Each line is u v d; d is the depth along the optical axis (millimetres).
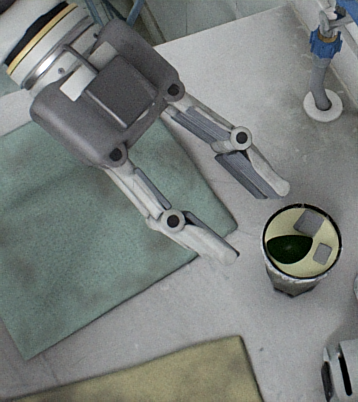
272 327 813
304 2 1049
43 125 459
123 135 450
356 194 925
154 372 761
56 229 834
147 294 812
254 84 998
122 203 866
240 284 835
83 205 856
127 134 452
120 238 841
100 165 472
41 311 778
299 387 780
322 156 949
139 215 861
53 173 873
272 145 948
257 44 1039
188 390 757
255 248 863
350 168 945
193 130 511
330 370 757
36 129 903
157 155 906
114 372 759
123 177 454
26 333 762
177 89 469
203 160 920
